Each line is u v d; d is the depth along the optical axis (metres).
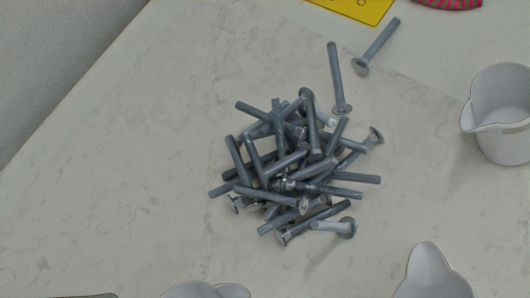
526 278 0.991
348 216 1.052
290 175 1.064
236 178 1.103
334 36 1.184
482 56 1.129
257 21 1.217
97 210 1.134
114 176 1.152
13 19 1.247
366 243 1.047
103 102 1.207
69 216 1.138
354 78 1.149
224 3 1.242
